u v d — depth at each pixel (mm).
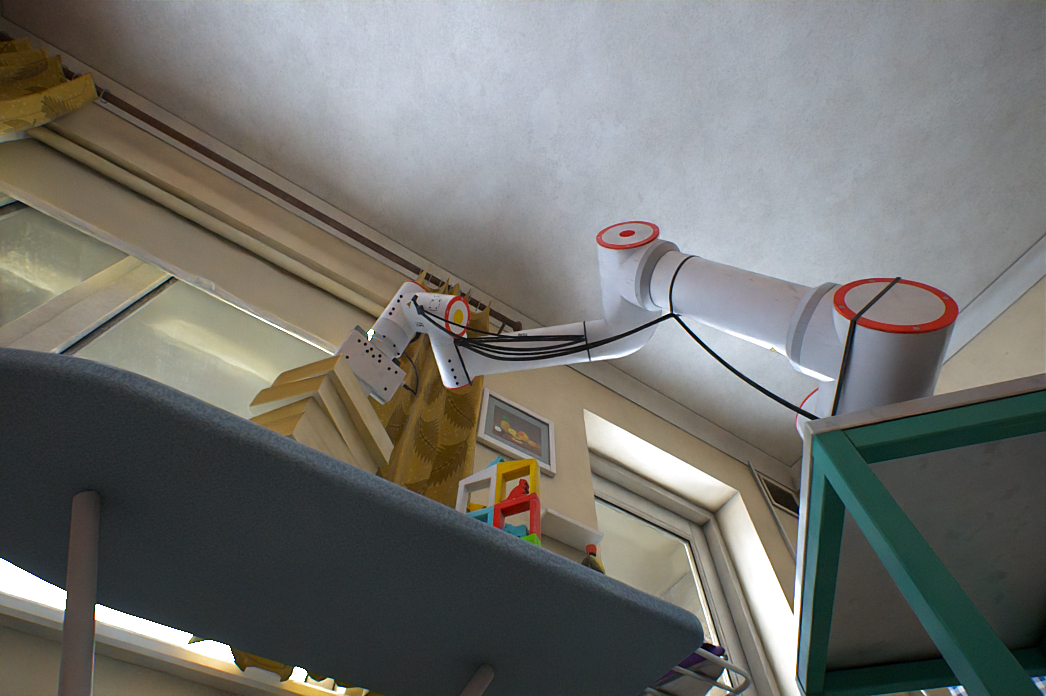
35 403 443
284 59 1663
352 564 553
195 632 633
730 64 1640
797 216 1894
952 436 387
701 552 2130
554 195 1875
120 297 1344
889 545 328
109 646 705
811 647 545
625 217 1911
